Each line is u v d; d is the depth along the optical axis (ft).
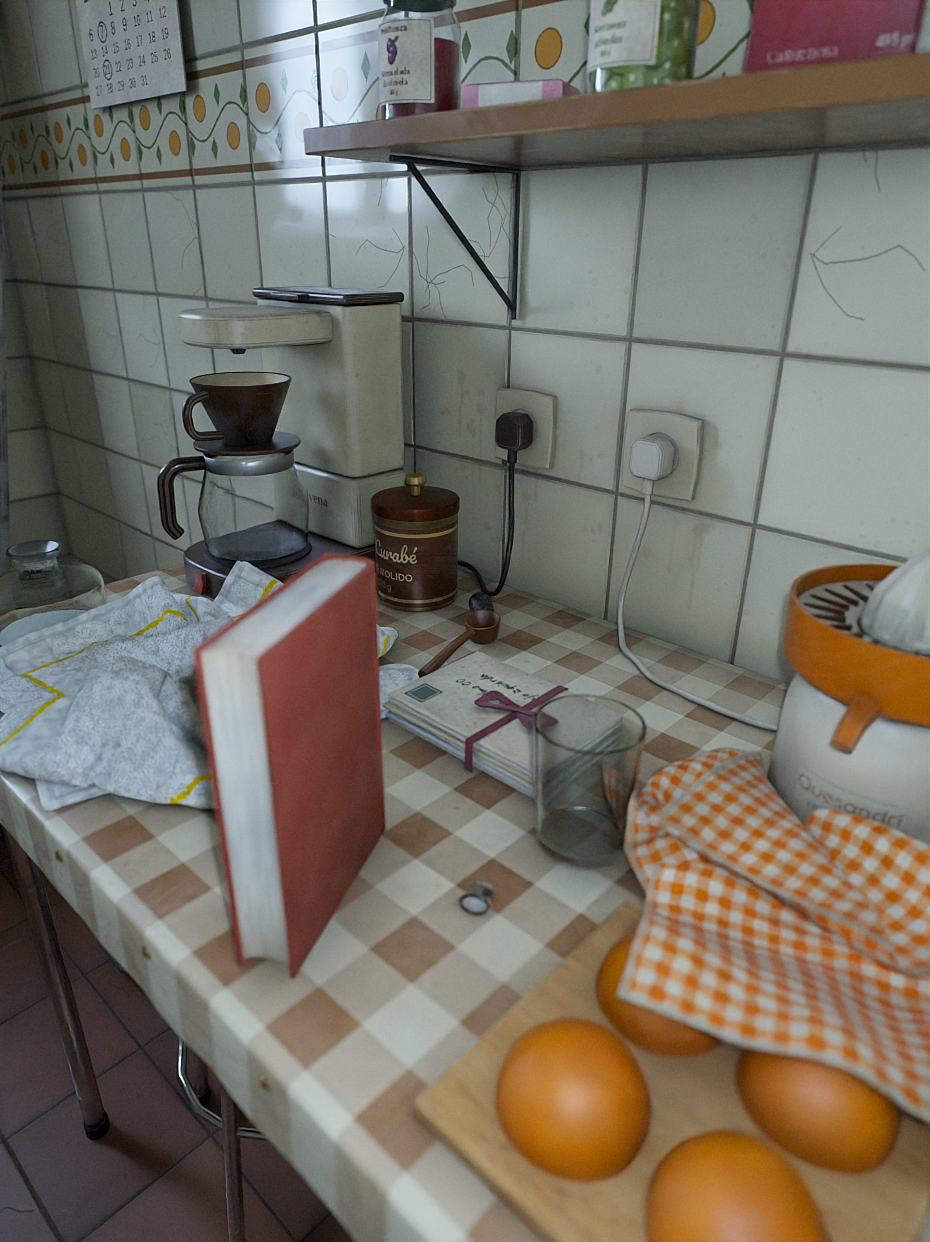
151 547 5.360
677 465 2.546
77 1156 3.659
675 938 1.385
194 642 2.363
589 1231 1.078
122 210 4.364
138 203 4.237
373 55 2.911
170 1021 1.626
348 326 2.855
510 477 2.959
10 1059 4.087
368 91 2.976
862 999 1.417
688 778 1.928
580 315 2.654
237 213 3.705
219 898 1.678
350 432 3.009
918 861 1.552
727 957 1.391
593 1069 1.171
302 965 1.526
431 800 1.982
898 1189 1.131
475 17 2.589
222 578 2.950
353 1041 1.382
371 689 1.673
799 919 1.532
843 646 1.598
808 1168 1.155
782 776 1.867
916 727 1.619
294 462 3.322
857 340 2.120
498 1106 1.216
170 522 2.962
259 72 3.333
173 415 4.653
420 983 1.492
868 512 2.228
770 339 2.267
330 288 3.142
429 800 1.982
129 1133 3.755
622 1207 1.106
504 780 2.041
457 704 2.225
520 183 2.661
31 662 2.562
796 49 1.743
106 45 3.935
